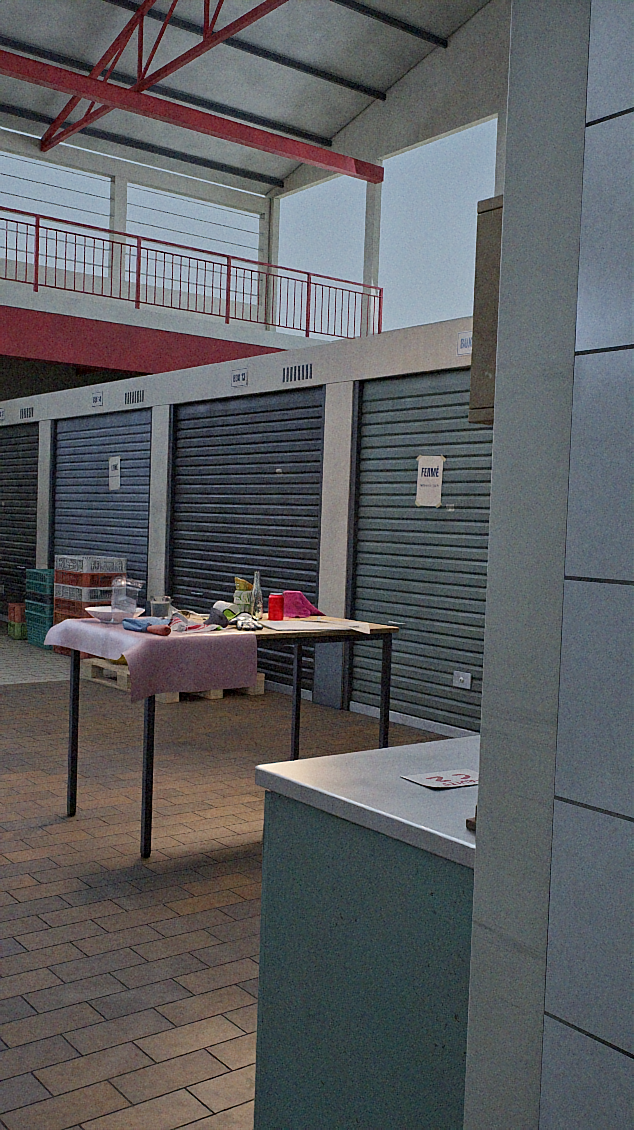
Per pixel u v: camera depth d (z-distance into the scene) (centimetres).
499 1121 102.3
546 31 97.6
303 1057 155.6
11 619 1015.7
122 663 767.0
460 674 613.8
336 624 437.7
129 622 399.5
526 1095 99.6
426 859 134.9
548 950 96.7
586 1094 93.4
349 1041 147.2
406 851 137.9
